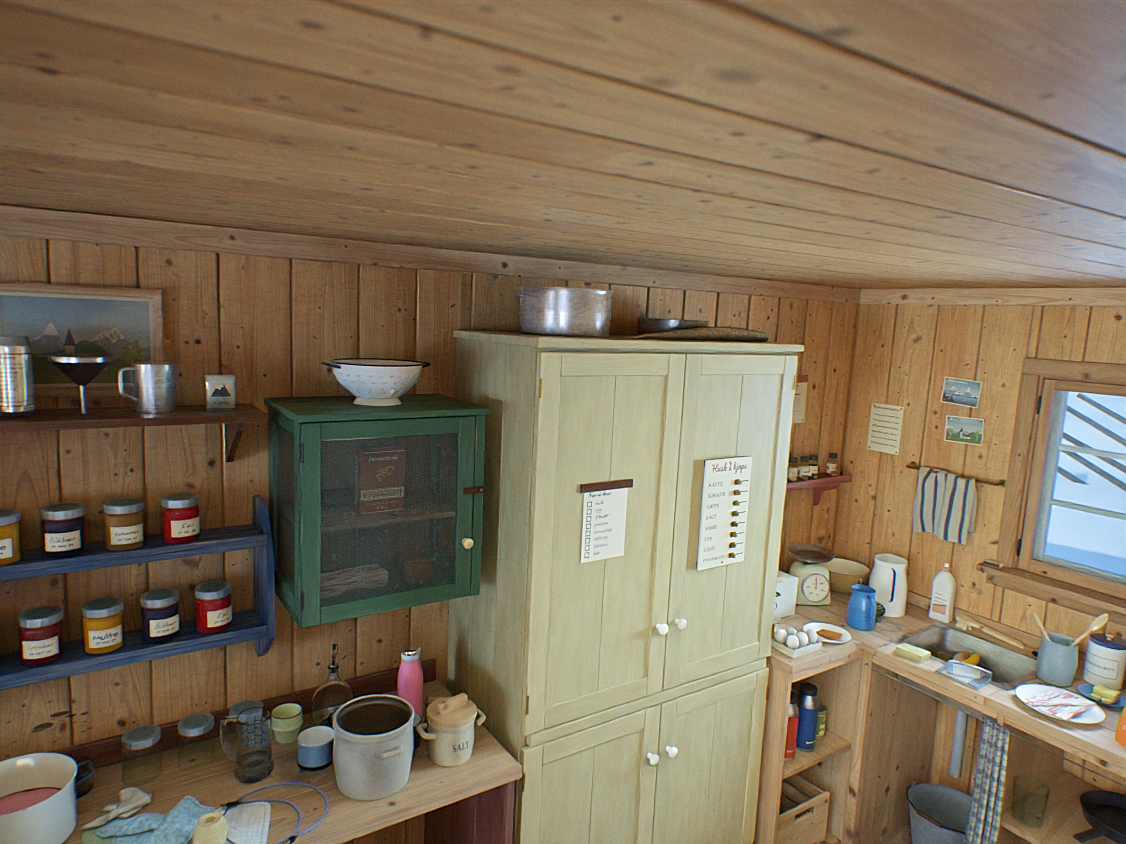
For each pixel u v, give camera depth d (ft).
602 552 6.708
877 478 10.718
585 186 3.330
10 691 5.660
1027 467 9.022
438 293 7.131
